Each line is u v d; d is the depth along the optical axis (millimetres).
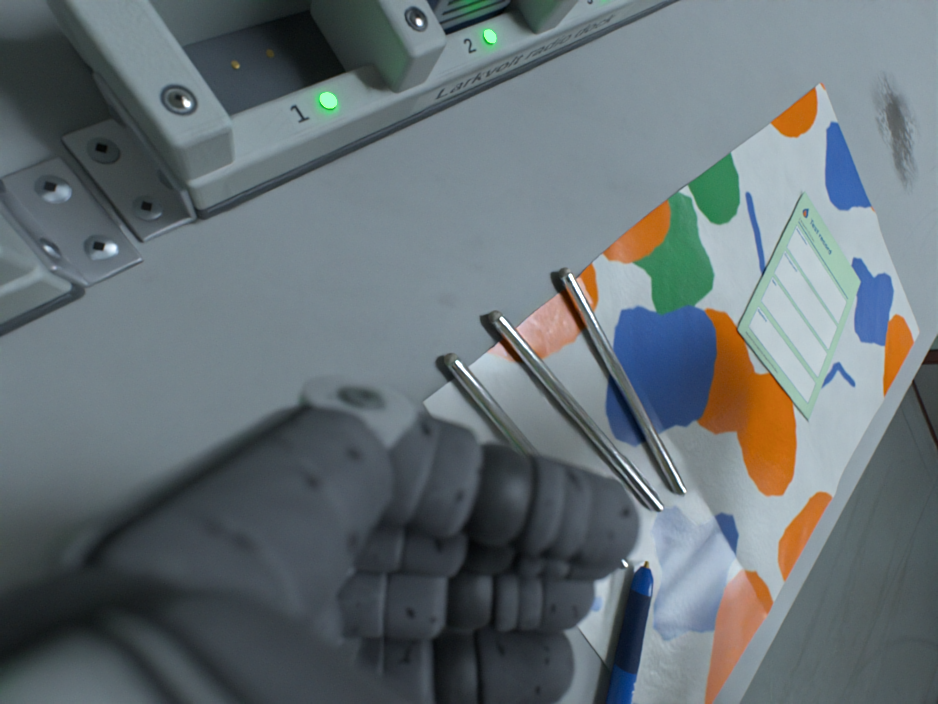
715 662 271
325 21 168
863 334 379
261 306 169
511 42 189
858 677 1992
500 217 221
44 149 143
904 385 411
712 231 293
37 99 143
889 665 2123
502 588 72
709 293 289
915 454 2385
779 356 318
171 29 143
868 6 425
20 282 114
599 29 241
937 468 2496
